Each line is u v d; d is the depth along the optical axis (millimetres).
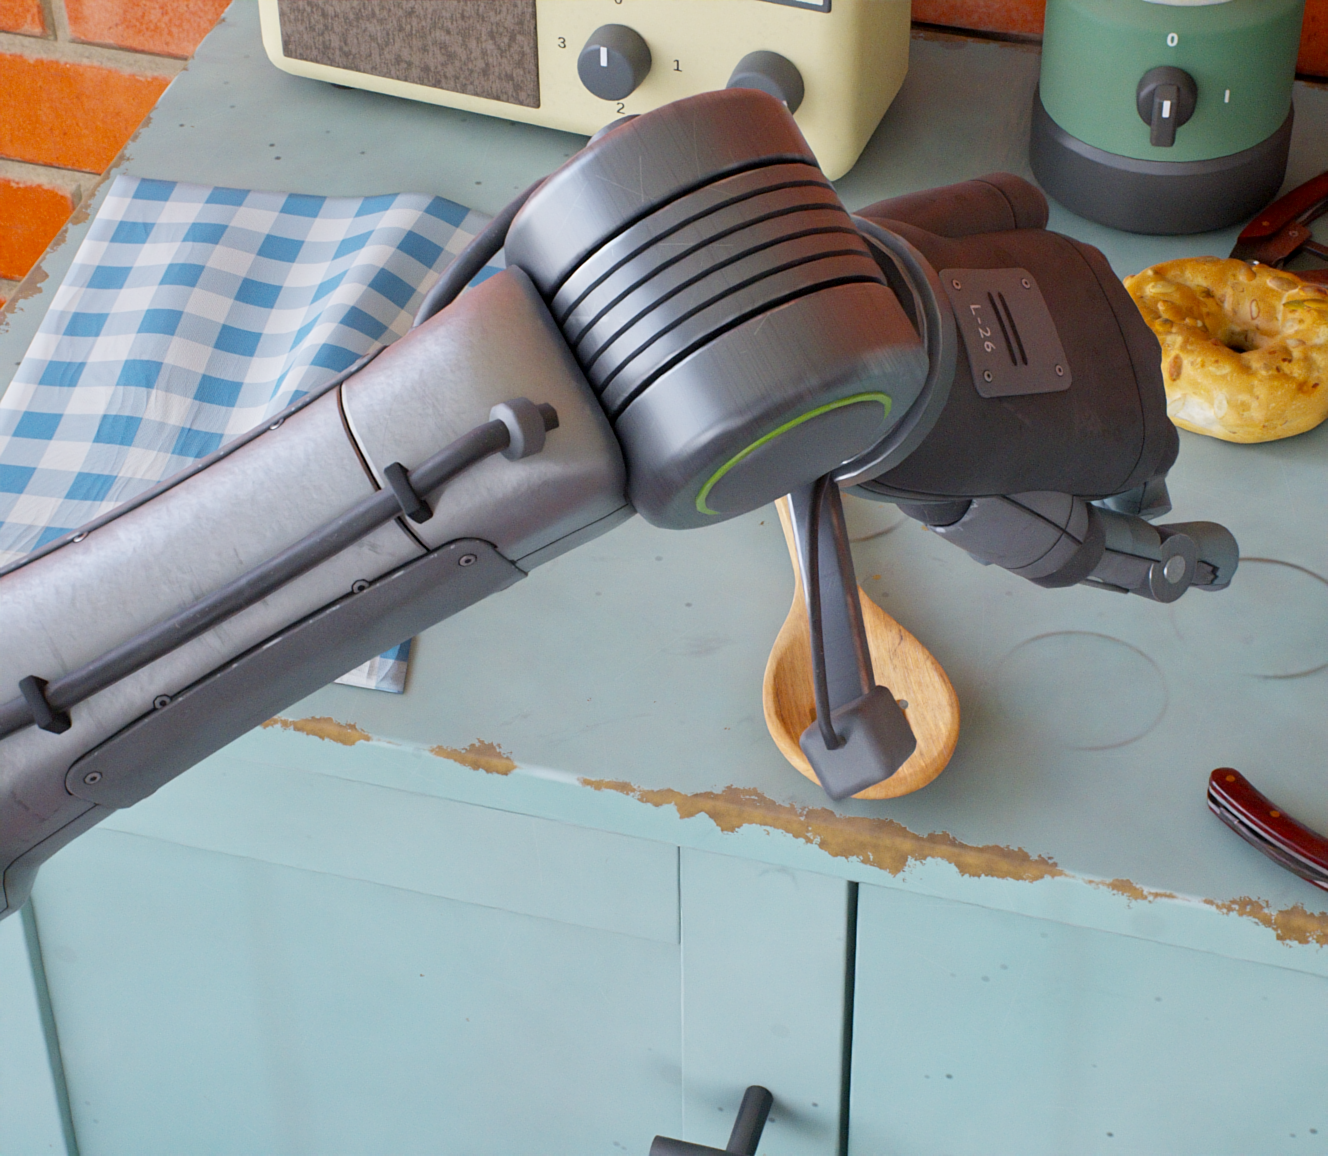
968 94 1268
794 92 1165
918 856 951
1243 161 1172
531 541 686
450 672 1009
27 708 669
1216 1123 1005
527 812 987
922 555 1051
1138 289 1118
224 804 1044
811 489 734
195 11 1411
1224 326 1124
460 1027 1095
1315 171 1222
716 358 657
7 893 705
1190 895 932
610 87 1187
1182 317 1108
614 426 675
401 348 681
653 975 1050
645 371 664
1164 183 1170
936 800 963
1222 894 932
